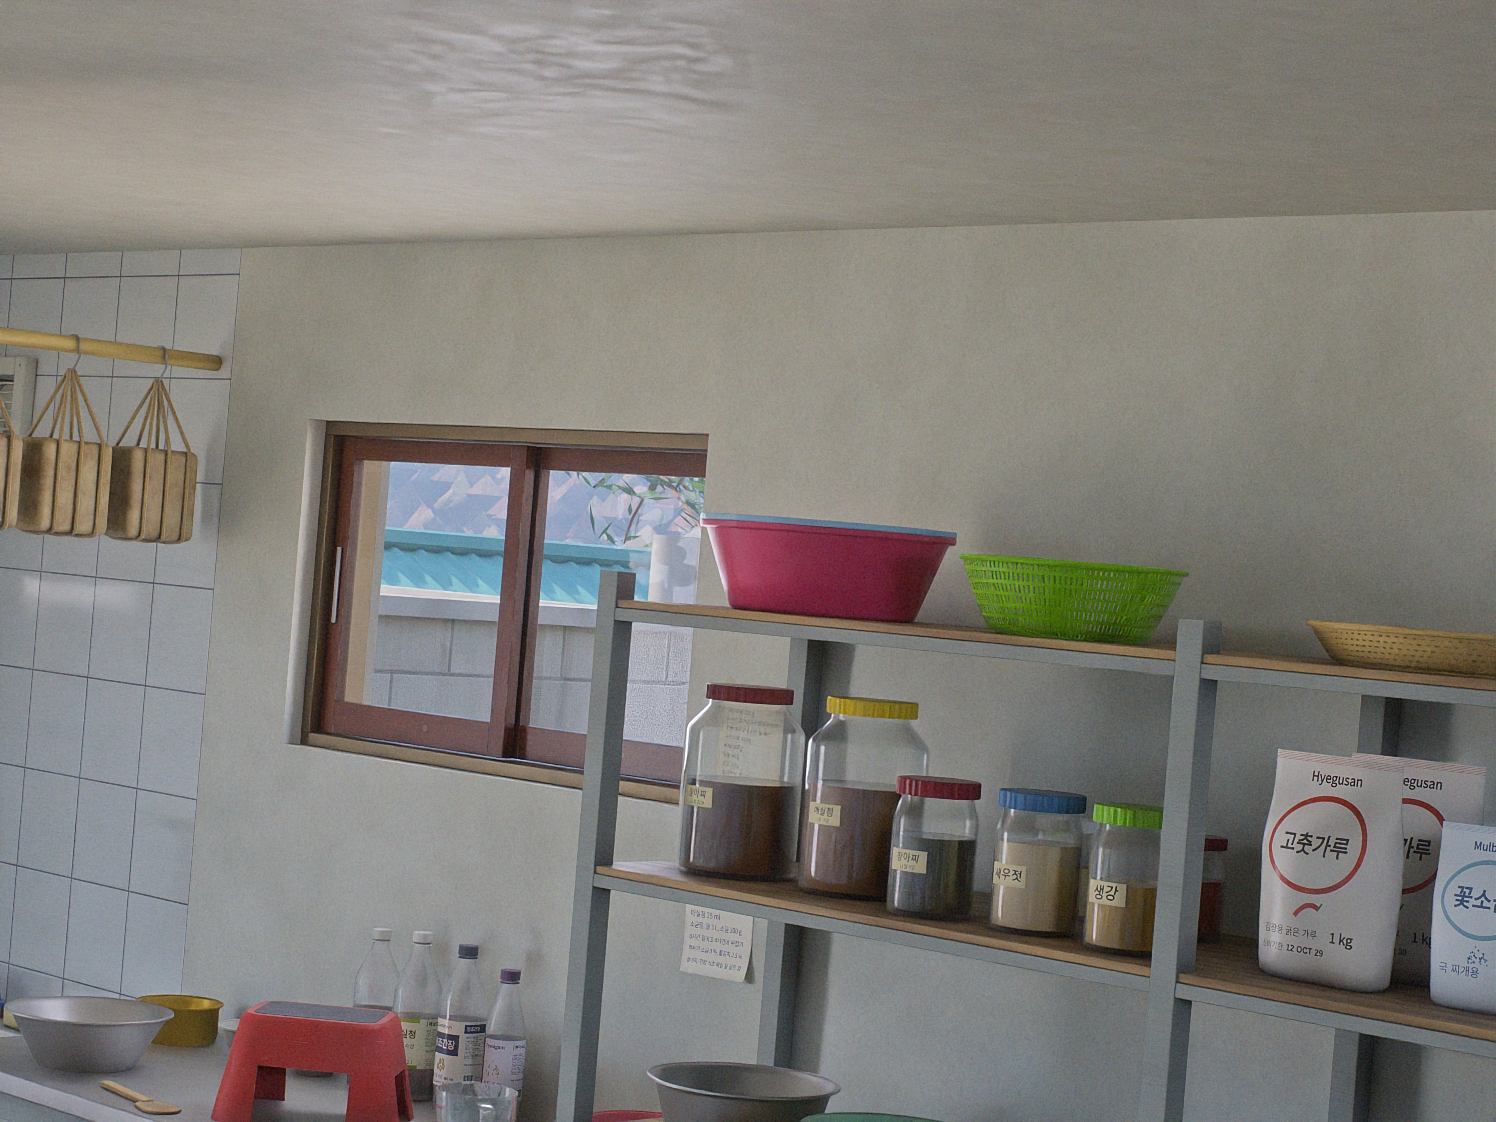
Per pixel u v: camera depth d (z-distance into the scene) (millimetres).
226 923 5676
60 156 4544
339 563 5596
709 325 4870
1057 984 4299
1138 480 4252
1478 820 3646
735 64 3236
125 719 5945
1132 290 4280
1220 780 4125
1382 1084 3920
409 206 4837
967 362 4485
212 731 5743
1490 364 3872
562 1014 5015
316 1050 4809
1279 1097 4028
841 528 4125
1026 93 3272
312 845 5508
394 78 3523
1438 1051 3865
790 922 4051
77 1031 5092
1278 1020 4037
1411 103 3141
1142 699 4225
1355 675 3461
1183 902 3609
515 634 5261
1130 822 3730
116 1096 4950
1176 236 4232
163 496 5670
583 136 3879
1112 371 4296
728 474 4820
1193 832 3616
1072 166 3795
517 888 5112
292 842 5550
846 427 4648
